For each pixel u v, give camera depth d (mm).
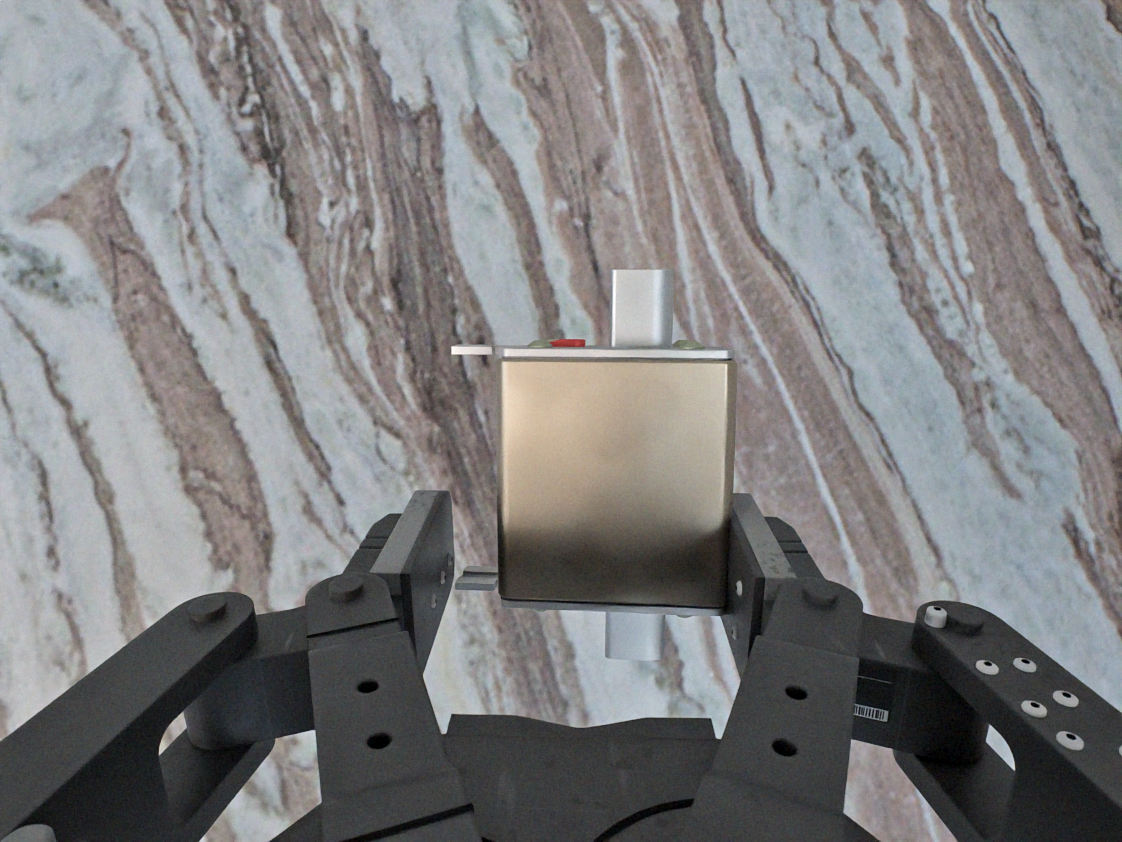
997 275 313
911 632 107
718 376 130
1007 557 293
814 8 330
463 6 323
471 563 284
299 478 286
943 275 312
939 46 330
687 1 328
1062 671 90
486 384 295
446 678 276
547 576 138
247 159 306
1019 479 299
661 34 325
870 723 104
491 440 292
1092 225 319
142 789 84
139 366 290
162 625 100
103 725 82
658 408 132
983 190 319
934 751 101
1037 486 299
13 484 281
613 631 152
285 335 295
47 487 281
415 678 82
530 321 300
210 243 300
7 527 278
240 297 297
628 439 133
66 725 82
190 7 317
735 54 325
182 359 291
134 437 286
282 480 285
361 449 289
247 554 280
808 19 329
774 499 293
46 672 270
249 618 103
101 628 274
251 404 290
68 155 303
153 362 291
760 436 297
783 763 69
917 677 99
